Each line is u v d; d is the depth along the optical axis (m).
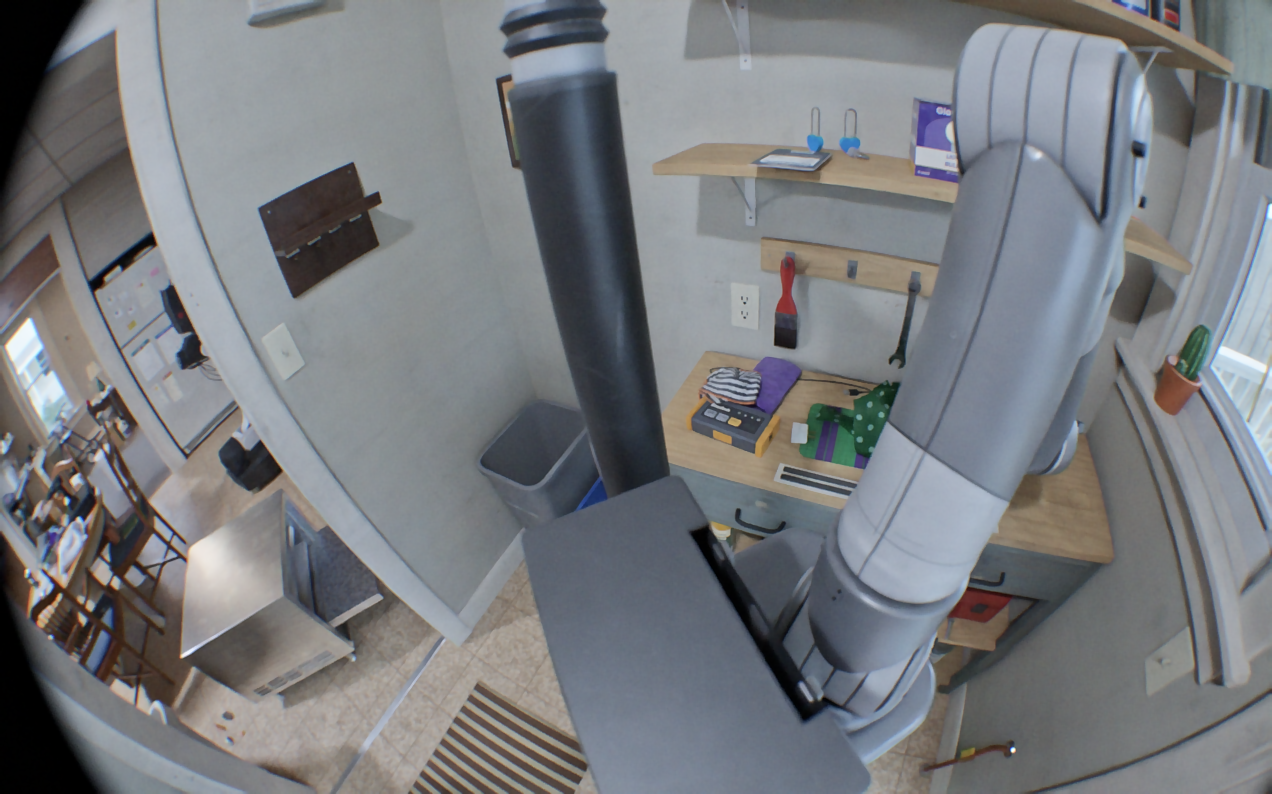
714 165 0.641
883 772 0.951
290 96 0.562
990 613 0.885
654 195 0.951
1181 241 0.437
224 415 2.563
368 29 0.656
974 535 0.208
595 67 0.162
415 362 1.095
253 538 1.102
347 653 1.188
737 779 0.130
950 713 1.022
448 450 1.262
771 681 0.162
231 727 0.844
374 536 1.005
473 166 1.096
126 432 2.479
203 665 0.727
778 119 0.745
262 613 0.897
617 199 0.198
